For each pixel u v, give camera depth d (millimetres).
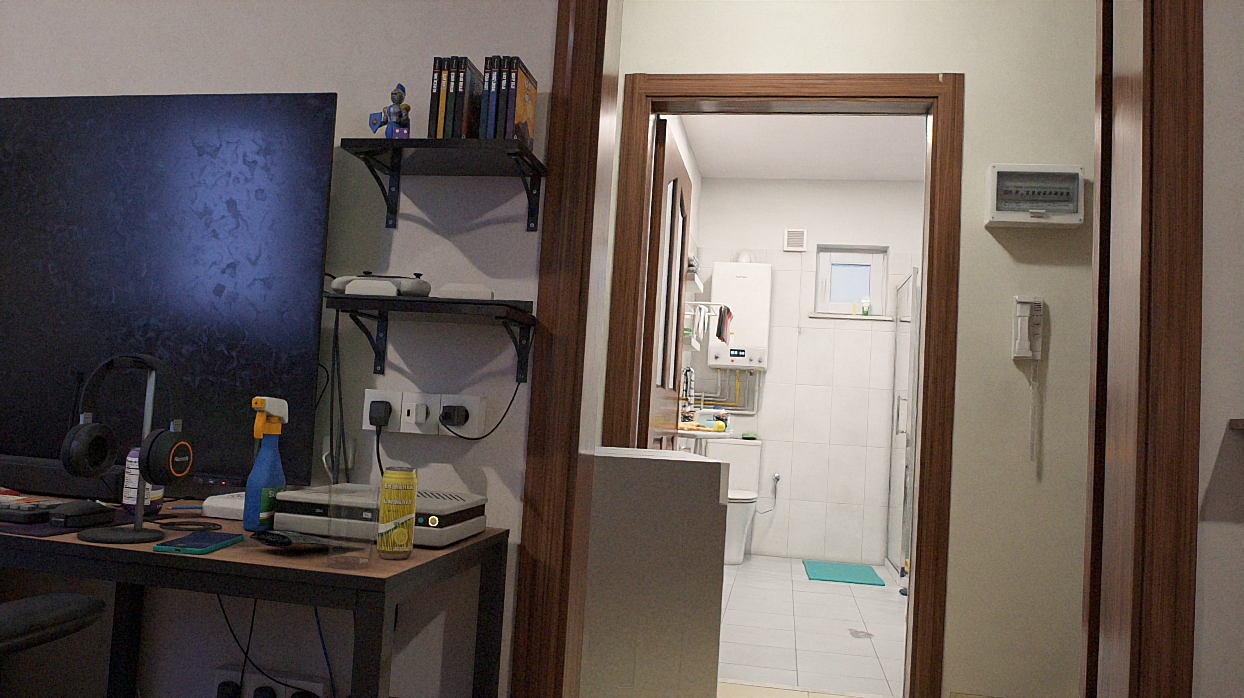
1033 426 3006
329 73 1918
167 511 1666
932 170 3145
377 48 1902
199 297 1827
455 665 1765
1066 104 3081
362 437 1838
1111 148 1803
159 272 1847
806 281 6402
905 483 5405
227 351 1810
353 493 1567
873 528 6186
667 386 3942
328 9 1931
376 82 1896
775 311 6425
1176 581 1534
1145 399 1578
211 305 1821
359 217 1878
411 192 1861
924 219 3247
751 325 6159
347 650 1807
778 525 6302
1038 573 2978
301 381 1777
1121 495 1634
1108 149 1804
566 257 1776
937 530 3035
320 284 1780
